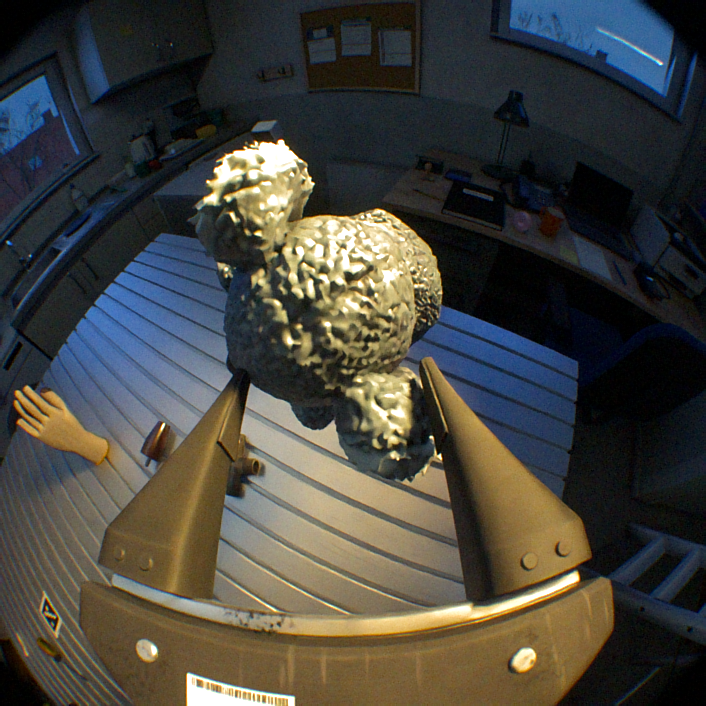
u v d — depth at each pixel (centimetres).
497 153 109.8
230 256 9.3
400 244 19.4
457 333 52.4
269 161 8.5
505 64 67.4
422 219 94.7
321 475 40.7
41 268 85.0
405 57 83.3
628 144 62.5
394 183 146.0
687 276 58.3
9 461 38.4
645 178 68.4
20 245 73.6
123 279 70.4
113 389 50.0
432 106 103.5
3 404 59.2
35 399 26.2
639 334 41.9
